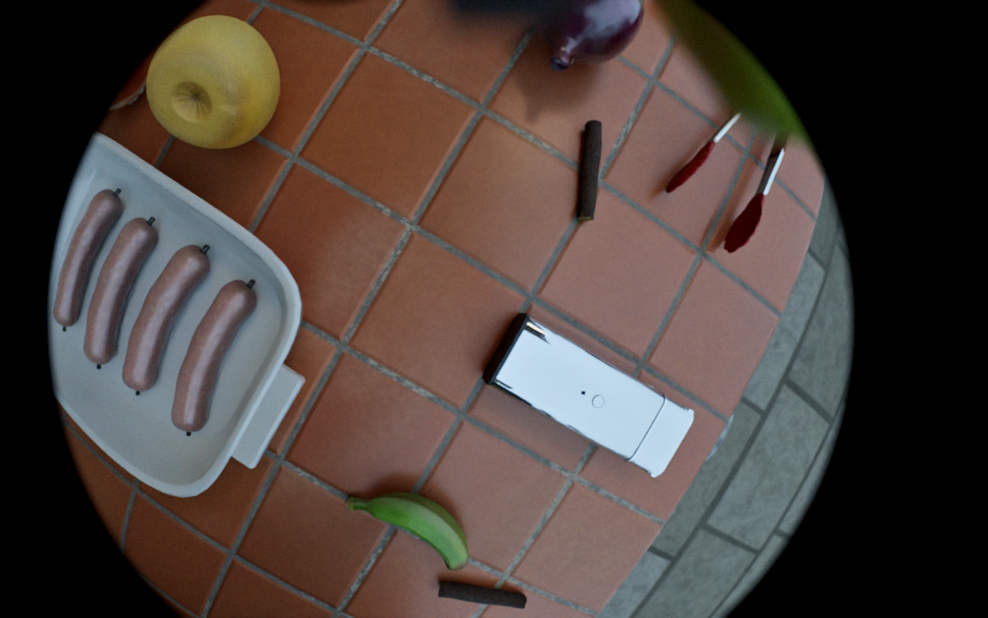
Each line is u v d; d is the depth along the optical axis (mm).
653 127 250
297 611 260
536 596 266
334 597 260
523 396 225
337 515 257
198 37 156
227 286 219
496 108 246
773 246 258
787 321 1096
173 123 182
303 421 252
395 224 248
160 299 215
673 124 250
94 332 215
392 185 246
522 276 252
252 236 202
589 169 239
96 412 218
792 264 259
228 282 240
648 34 246
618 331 257
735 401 263
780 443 1120
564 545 264
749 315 260
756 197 240
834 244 1093
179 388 219
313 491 255
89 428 204
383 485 257
